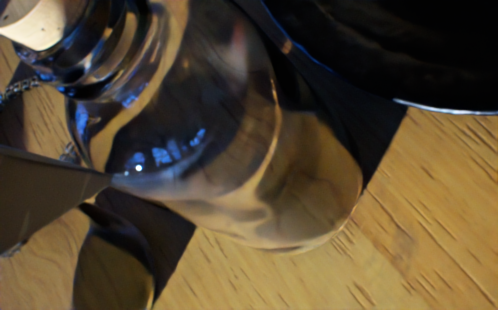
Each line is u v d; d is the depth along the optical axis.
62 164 0.093
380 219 0.157
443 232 0.149
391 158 0.160
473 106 0.141
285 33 0.171
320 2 0.172
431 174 0.154
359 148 0.165
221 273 0.172
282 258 0.165
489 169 0.148
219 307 0.169
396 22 0.166
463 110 0.142
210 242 0.176
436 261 0.147
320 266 0.160
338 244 0.160
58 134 0.215
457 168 0.152
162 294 0.178
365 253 0.156
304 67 0.180
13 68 0.238
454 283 0.144
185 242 0.179
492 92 0.141
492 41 0.153
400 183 0.157
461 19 0.159
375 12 0.170
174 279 0.177
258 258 0.168
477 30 0.156
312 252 0.162
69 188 0.091
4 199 0.072
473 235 0.145
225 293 0.169
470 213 0.147
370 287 0.153
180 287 0.176
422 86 0.149
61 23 0.086
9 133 0.227
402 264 0.151
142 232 0.187
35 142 0.219
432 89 0.148
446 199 0.151
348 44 0.162
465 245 0.145
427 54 0.156
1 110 0.233
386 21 0.167
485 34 0.155
